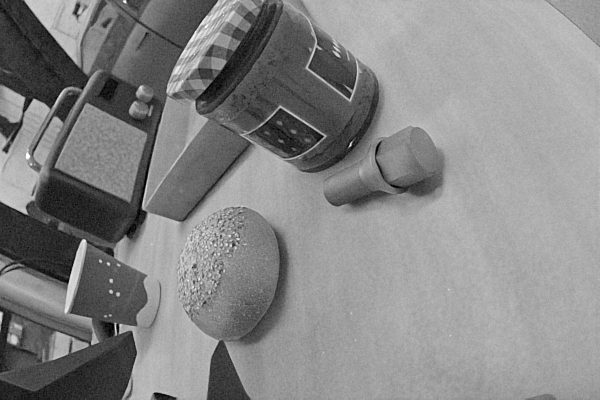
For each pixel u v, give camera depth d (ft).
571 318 0.242
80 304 0.809
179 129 1.302
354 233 0.508
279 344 0.532
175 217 1.009
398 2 0.640
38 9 14.609
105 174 1.321
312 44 0.476
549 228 0.295
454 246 0.379
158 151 1.155
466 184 0.396
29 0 13.915
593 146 0.275
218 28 0.416
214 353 0.339
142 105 1.639
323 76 0.489
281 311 0.560
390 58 0.594
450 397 0.304
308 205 0.613
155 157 1.129
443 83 0.478
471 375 0.299
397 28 0.611
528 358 0.260
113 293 0.869
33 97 3.869
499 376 0.275
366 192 0.476
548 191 0.308
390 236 0.457
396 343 0.385
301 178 0.659
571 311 0.245
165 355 0.824
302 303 0.531
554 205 0.298
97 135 1.390
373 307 0.432
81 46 8.249
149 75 8.807
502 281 0.317
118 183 1.348
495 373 0.280
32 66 2.701
